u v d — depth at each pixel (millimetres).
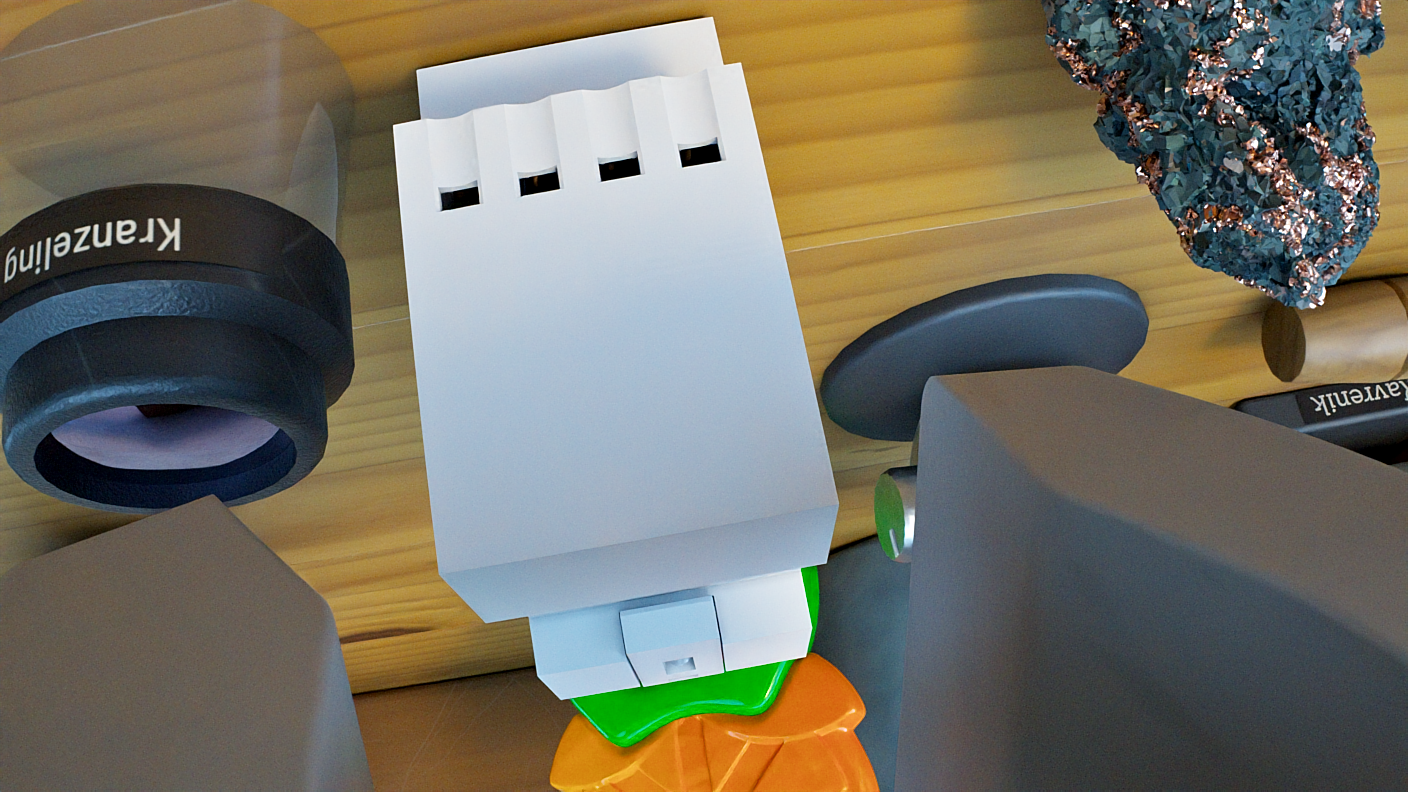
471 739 439
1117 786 74
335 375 149
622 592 137
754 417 123
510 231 130
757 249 129
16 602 72
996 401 89
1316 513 67
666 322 127
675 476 122
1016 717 82
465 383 125
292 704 57
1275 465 74
